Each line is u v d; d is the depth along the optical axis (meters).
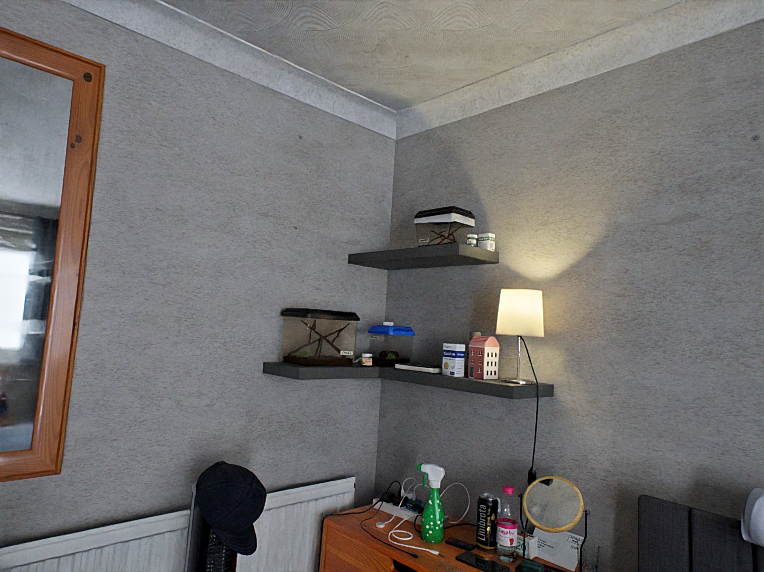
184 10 1.679
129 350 1.632
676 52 1.574
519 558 1.631
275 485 1.970
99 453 1.572
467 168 2.106
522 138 1.931
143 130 1.675
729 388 1.390
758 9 1.429
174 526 1.608
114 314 1.605
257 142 1.948
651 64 1.623
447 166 2.185
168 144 1.727
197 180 1.789
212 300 1.815
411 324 2.243
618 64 1.690
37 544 1.385
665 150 1.565
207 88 1.822
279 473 1.982
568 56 1.777
